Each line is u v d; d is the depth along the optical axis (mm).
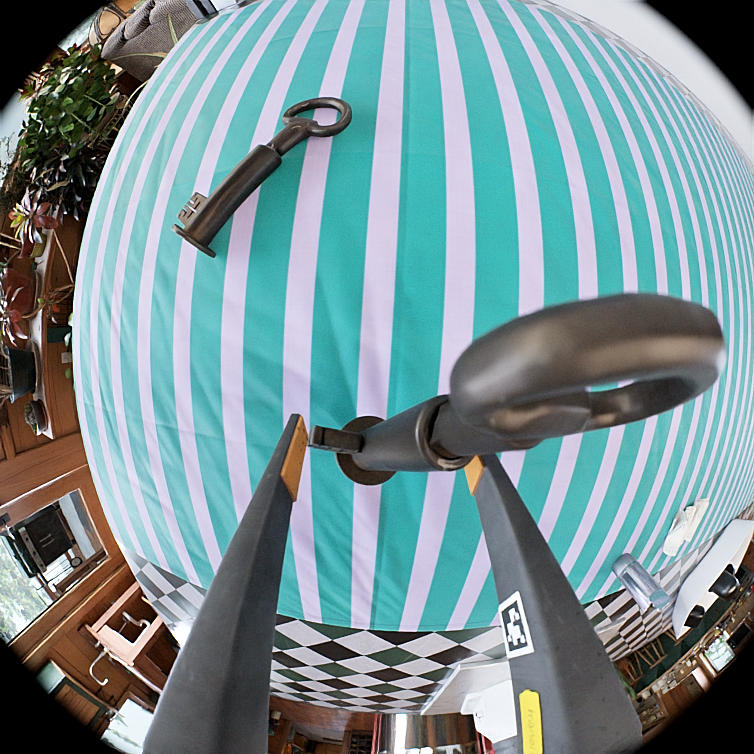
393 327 157
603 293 144
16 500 459
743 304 119
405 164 143
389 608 187
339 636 200
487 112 131
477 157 139
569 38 91
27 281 526
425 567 178
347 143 142
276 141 128
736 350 130
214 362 167
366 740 1655
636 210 130
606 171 128
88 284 168
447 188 144
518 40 107
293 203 150
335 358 162
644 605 103
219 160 147
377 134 140
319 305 158
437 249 150
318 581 187
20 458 565
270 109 139
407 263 152
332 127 129
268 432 171
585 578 175
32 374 626
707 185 104
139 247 160
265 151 125
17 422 595
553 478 163
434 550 175
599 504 164
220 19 107
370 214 149
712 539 163
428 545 175
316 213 151
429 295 154
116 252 162
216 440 175
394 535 175
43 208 368
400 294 155
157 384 173
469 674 195
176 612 226
